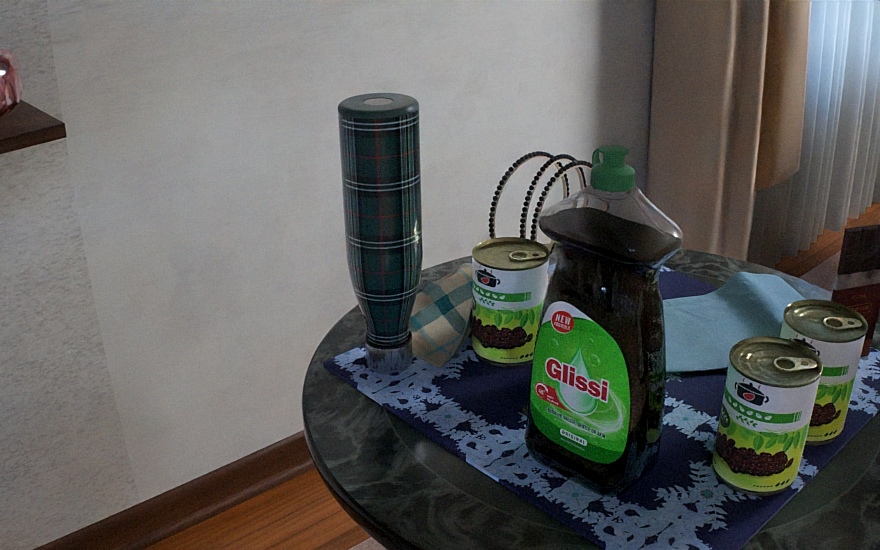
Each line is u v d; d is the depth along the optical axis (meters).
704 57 1.993
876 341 0.891
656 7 2.092
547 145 2.013
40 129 1.016
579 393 0.670
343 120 0.753
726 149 2.040
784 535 0.632
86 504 1.498
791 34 2.051
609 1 2.002
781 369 0.650
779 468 0.658
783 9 2.035
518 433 0.767
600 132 2.128
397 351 0.848
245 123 1.483
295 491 1.743
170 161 1.412
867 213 3.033
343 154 0.769
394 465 0.736
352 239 0.796
